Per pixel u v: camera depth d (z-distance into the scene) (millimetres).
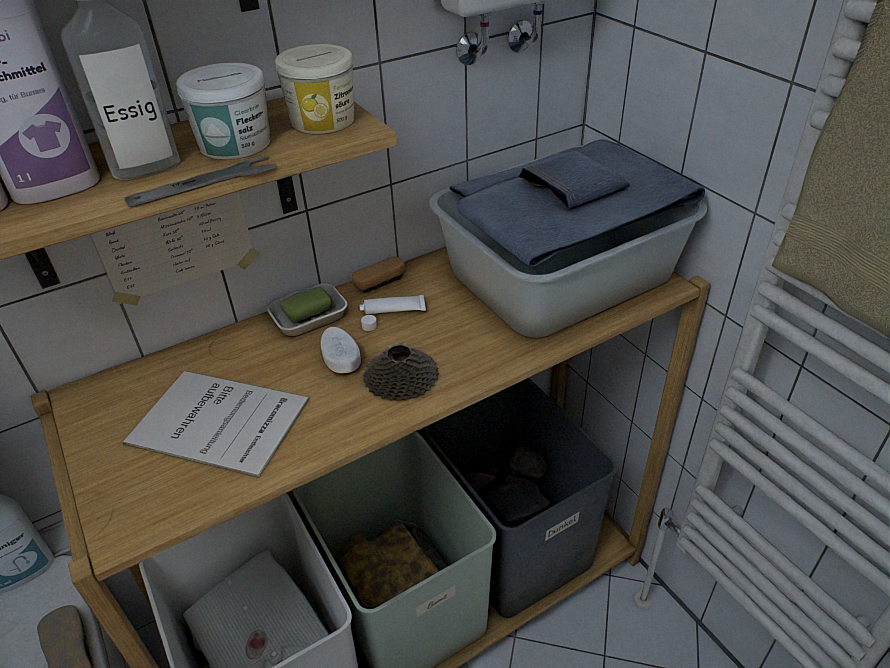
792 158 995
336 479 1483
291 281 1185
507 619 1566
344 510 1551
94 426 990
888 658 1178
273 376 1059
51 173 770
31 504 1147
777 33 947
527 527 1352
